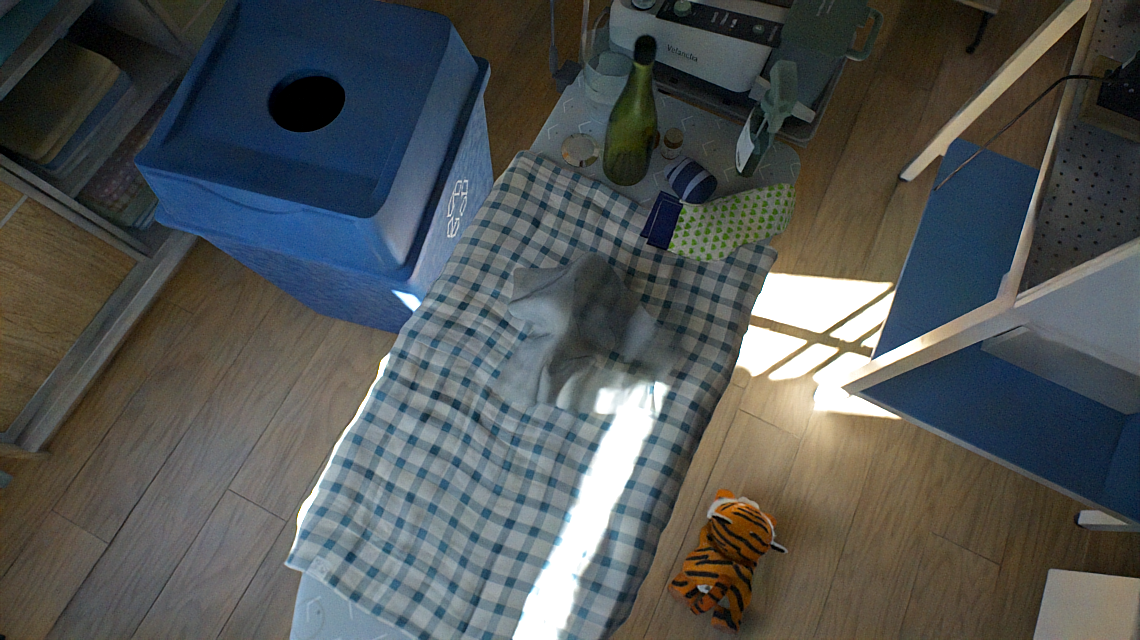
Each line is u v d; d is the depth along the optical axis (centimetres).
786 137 108.6
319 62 117.7
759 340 186.1
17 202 140.2
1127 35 113.8
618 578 83.5
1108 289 83.5
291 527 168.3
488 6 224.8
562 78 109.5
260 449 174.7
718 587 152.6
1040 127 210.7
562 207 101.2
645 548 85.1
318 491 87.5
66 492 170.6
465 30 221.3
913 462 175.3
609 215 101.2
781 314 188.8
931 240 171.7
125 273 176.1
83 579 163.7
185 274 191.1
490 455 88.9
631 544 84.5
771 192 102.3
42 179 156.7
